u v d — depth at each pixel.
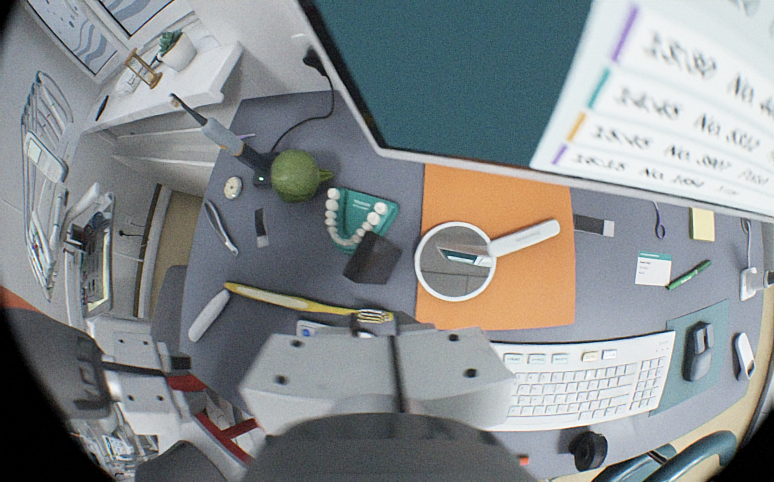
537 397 0.260
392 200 0.437
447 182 0.427
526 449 0.228
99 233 0.399
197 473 0.163
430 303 0.358
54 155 0.242
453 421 0.057
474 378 0.098
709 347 0.177
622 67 0.066
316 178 0.426
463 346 0.126
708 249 0.275
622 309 0.294
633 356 0.246
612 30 0.057
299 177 0.398
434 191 0.425
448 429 0.052
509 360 0.294
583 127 0.102
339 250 0.408
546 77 0.085
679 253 0.296
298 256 0.425
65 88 0.580
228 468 0.223
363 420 0.054
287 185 0.392
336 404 0.080
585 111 0.093
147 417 0.073
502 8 0.066
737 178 0.076
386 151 0.182
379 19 0.081
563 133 0.111
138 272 1.238
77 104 0.711
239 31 0.404
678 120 0.072
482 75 0.094
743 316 0.174
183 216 1.453
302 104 0.563
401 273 0.388
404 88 0.114
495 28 0.073
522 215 0.385
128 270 1.147
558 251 0.352
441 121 0.131
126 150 0.874
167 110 0.451
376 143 0.174
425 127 0.140
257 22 0.386
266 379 0.089
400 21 0.080
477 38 0.079
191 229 1.395
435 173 0.437
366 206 0.428
